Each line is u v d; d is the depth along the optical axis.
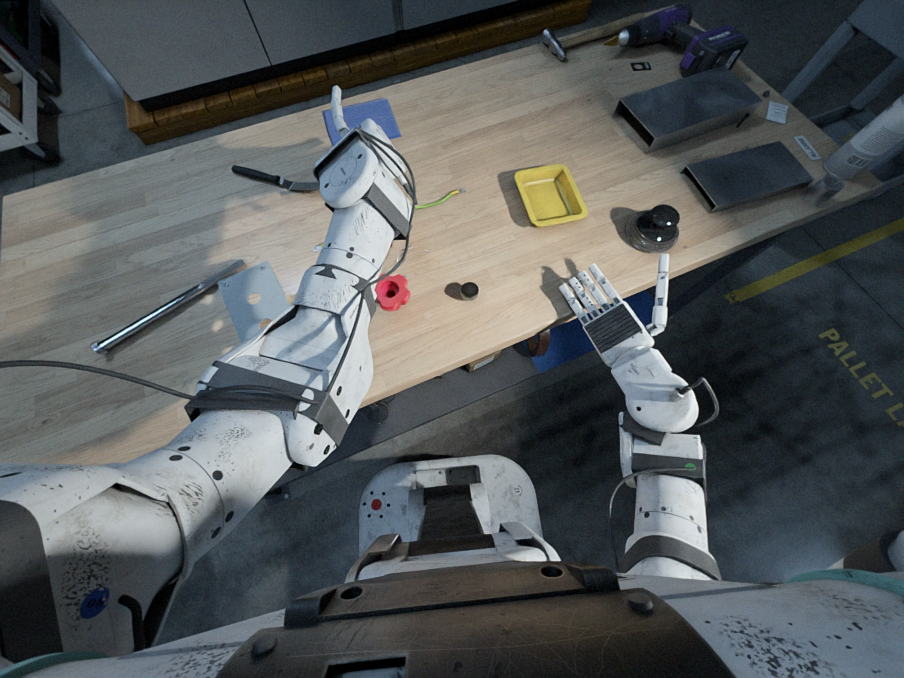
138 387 0.617
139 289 0.689
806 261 1.735
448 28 2.218
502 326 0.656
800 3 2.531
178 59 1.796
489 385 1.311
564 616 0.091
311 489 1.369
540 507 1.341
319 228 0.741
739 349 1.569
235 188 0.782
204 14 1.694
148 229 0.742
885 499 1.344
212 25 1.738
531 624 0.089
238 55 1.878
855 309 1.638
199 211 0.759
